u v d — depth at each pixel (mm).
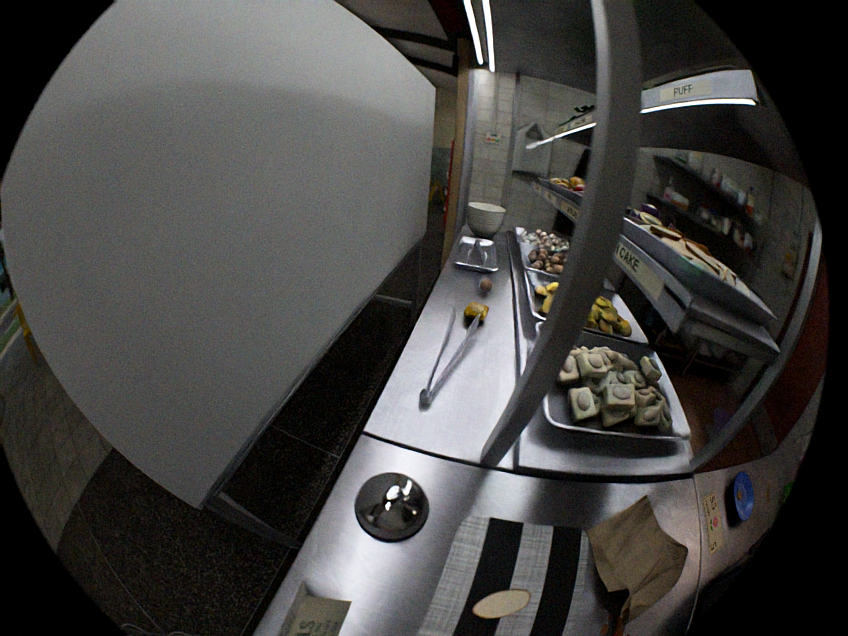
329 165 506
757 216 599
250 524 450
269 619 110
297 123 371
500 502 253
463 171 1856
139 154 145
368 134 617
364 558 196
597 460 269
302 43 279
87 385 127
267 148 333
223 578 488
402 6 1915
